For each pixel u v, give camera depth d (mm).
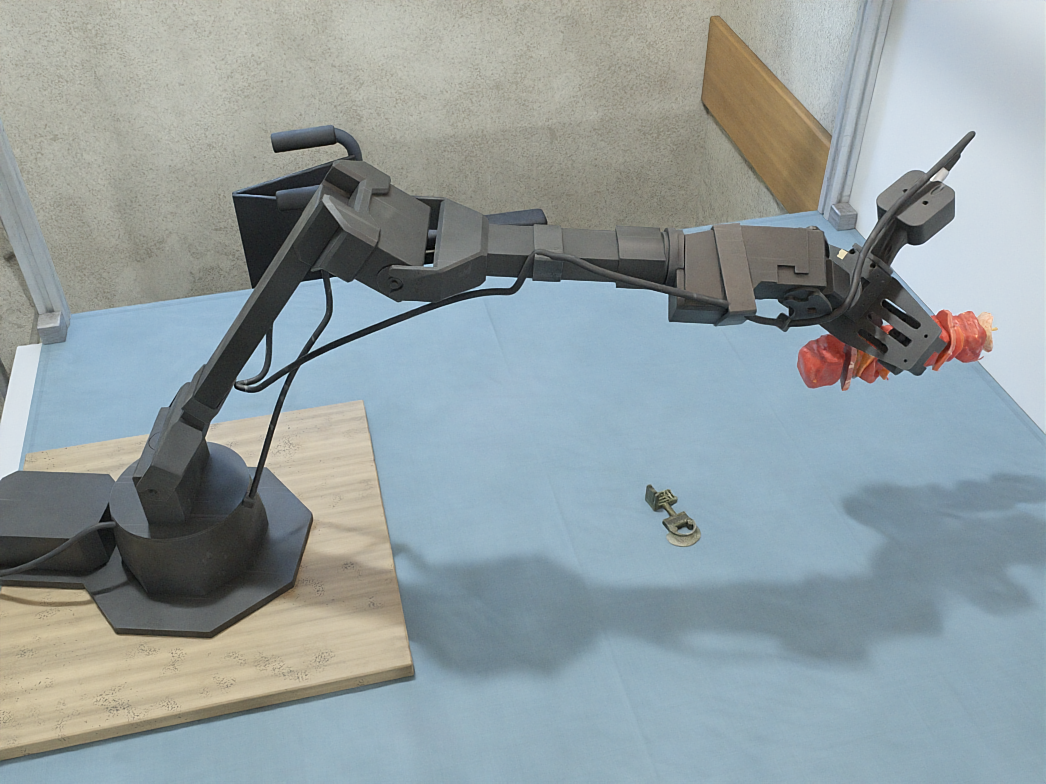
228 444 1091
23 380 1208
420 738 846
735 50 1940
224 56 1913
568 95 2099
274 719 861
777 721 855
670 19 2038
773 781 815
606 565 984
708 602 949
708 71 2093
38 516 941
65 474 982
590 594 957
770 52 1841
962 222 1200
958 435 1117
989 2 1094
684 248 752
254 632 907
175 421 843
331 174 746
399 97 2031
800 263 752
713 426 1132
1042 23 1022
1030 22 1038
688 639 918
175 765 830
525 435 1123
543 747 839
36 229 1209
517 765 827
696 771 822
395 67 1991
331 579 951
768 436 1119
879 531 1013
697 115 2187
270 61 1935
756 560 987
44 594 941
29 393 1190
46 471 986
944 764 824
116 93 1917
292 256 745
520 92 2075
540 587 964
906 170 1295
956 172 1196
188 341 1257
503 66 2032
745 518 1028
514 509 1040
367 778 820
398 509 1042
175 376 1206
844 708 864
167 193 2063
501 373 1205
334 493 1035
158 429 902
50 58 1854
